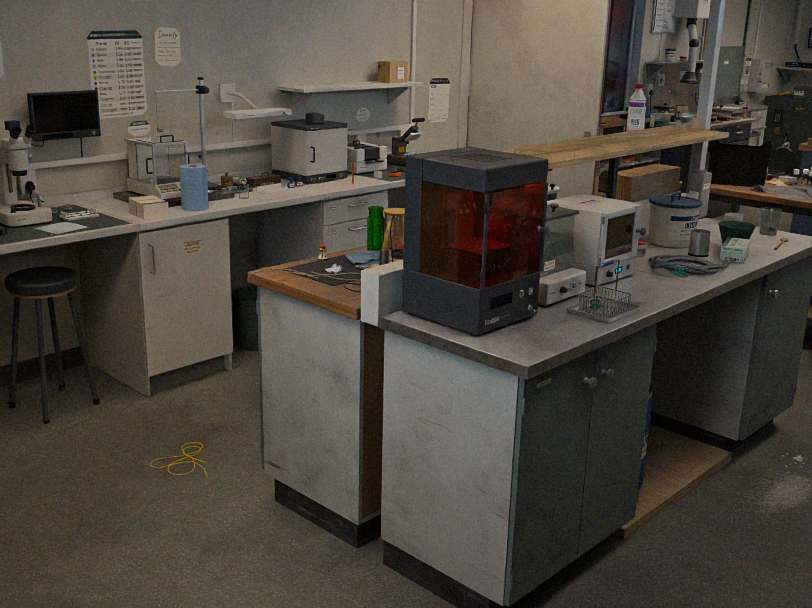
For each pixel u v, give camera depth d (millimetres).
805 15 10201
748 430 3903
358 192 5102
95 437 4000
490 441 2665
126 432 4054
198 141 5012
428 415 2824
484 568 2792
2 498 3493
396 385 2898
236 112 4780
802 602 2991
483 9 6307
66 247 4562
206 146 5031
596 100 5843
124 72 4603
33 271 4157
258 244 5434
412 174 2730
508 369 2534
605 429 2948
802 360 5112
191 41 4840
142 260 4218
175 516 3400
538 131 6200
